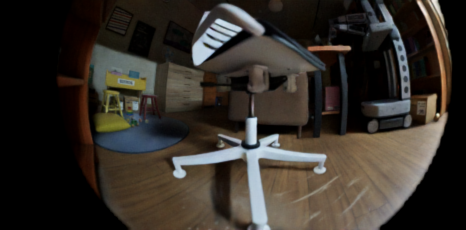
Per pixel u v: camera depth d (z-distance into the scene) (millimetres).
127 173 126
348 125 903
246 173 411
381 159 205
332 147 560
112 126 300
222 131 1041
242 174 401
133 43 1190
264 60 310
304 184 292
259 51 260
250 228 102
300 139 813
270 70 411
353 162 318
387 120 430
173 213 90
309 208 156
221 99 3573
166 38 1927
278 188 296
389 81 633
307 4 2621
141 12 1224
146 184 148
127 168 151
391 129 396
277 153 416
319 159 365
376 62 1302
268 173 410
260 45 233
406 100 310
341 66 815
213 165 450
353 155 377
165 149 473
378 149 295
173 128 866
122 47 985
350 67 2373
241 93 1013
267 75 357
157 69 1706
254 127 465
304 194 233
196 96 2138
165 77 1534
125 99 904
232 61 346
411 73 412
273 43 218
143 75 1451
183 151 523
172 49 2129
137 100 1118
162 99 1494
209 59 392
